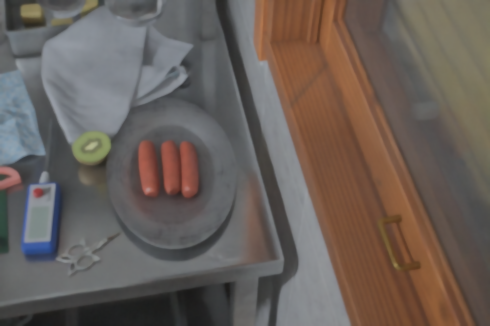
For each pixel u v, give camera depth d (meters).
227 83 1.282
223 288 1.795
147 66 1.277
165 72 1.256
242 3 1.271
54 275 1.030
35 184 1.103
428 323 0.757
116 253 1.056
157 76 1.259
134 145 1.176
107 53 1.279
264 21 1.026
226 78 1.290
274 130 1.141
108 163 1.137
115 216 1.097
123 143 1.167
